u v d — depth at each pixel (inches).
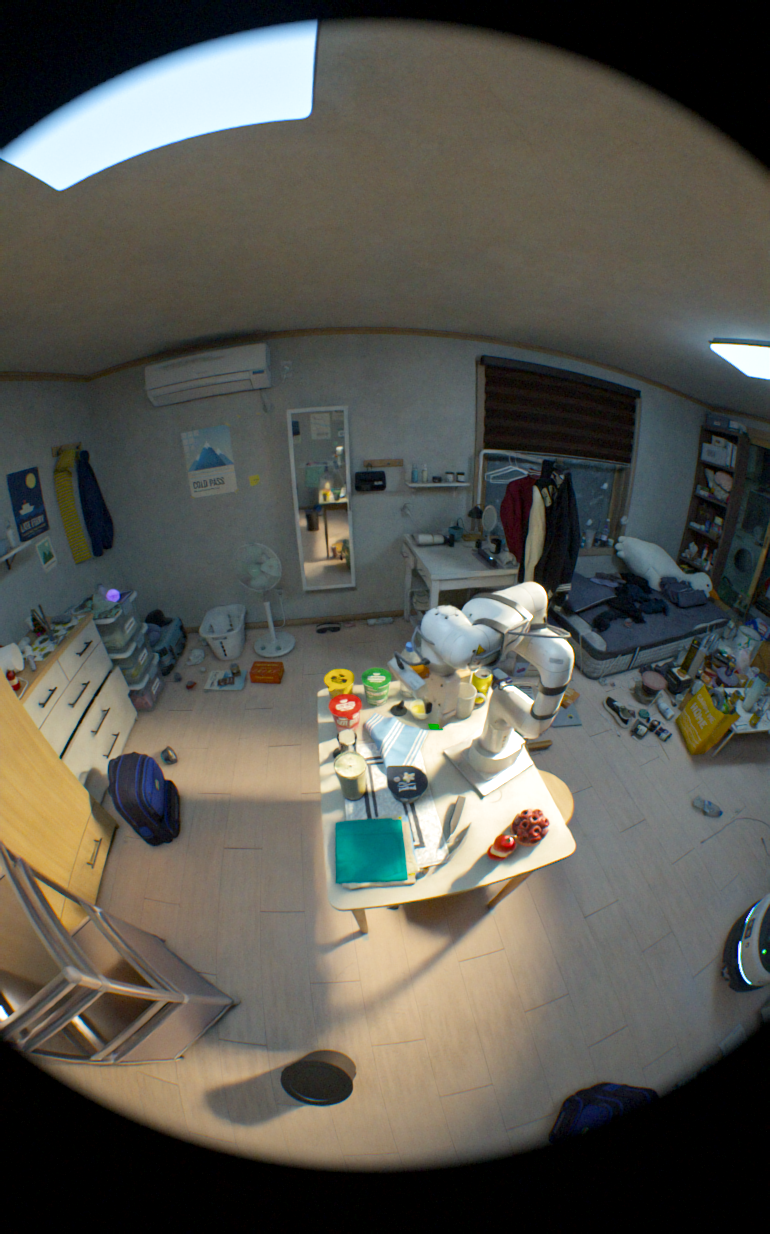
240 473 92.62
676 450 104.34
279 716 80.90
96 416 75.74
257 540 102.50
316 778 65.42
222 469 91.13
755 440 78.67
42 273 15.87
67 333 36.27
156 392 71.36
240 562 91.20
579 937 31.16
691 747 57.99
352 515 103.20
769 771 43.55
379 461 96.22
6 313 18.56
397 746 39.48
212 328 62.31
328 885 24.88
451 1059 16.01
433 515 106.49
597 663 84.58
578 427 95.42
